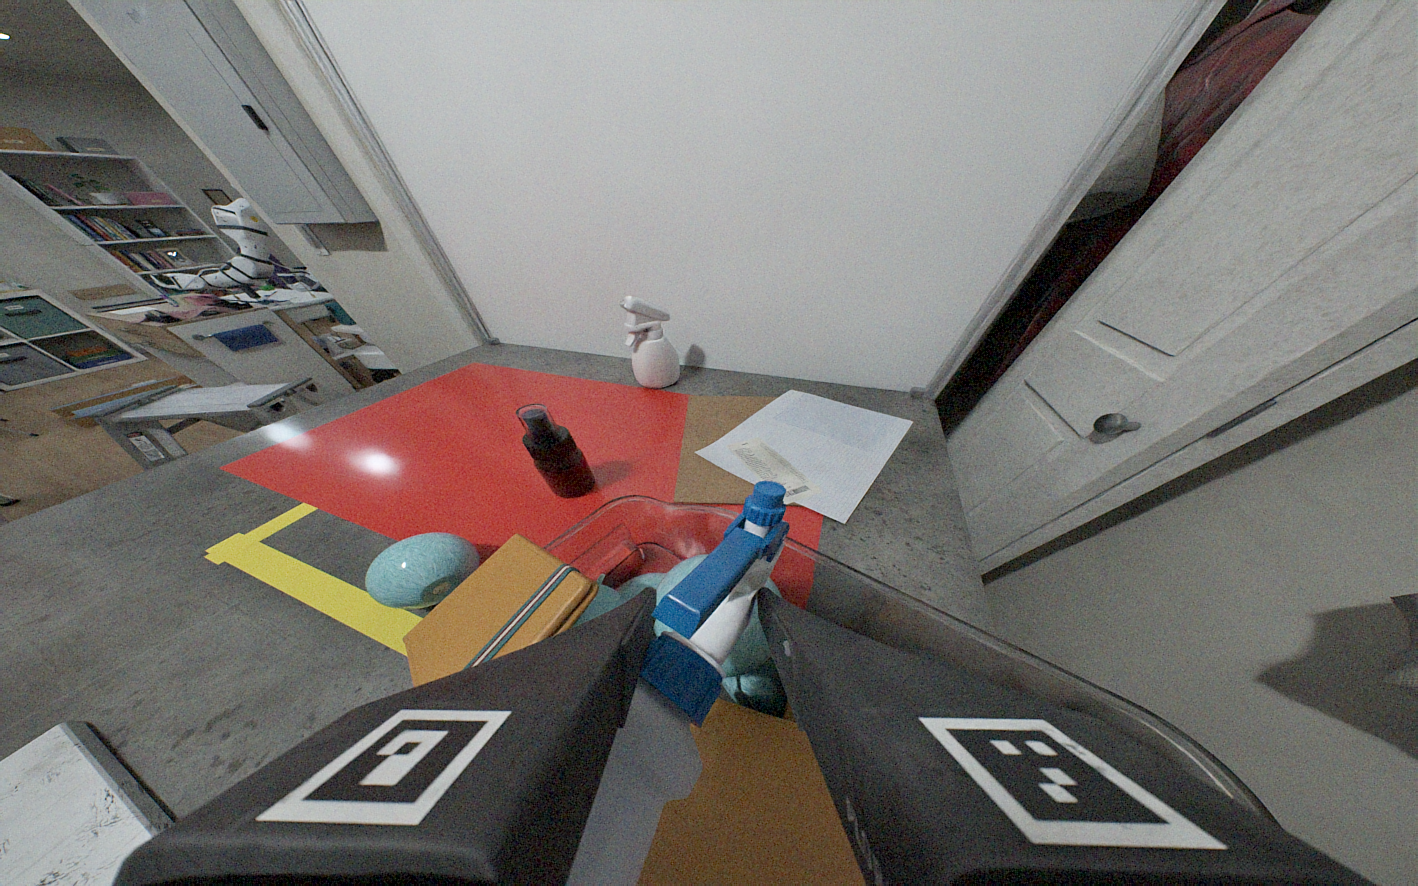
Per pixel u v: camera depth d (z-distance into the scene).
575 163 0.514
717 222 0.509
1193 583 0.469
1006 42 0.313
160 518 0.410
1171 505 0.526
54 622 0.307
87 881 0.178
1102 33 0.294
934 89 0.348
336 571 0.342
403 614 0.303
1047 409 0.561
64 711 0.251
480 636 0.166
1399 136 0.268
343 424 0.576
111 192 2.964
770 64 0.373
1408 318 0.255
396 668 0.268
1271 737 0.363
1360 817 0.302
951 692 0.058
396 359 1.365
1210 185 0.394
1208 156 0.404
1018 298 0.824
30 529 0.401
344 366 2.800
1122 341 0.460
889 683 0.061
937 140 0.373
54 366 2.788
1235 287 0.348
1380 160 0.275
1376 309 0.256
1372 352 0.274
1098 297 0.508
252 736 0.235
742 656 0.167
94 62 2.473
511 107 0.487
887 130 0.380
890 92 0.359
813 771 0.131
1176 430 0.365
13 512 1.533
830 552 0.343
